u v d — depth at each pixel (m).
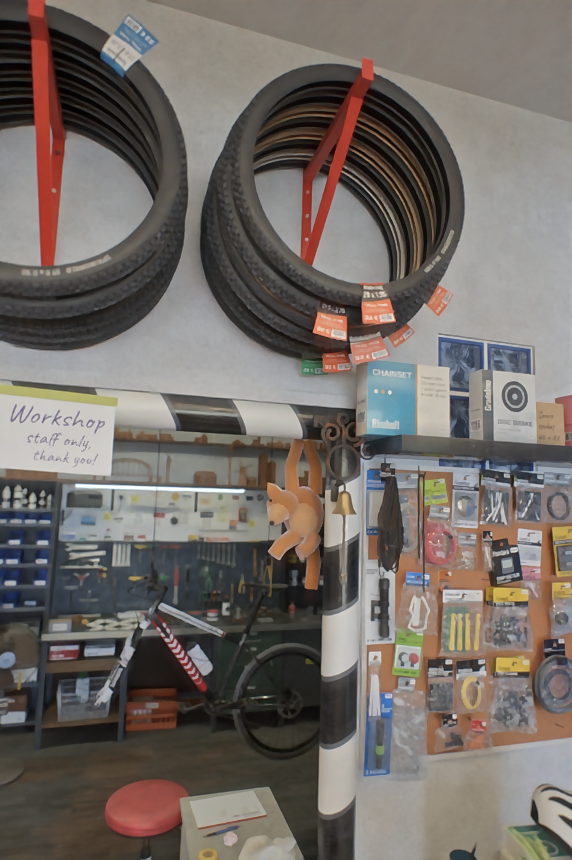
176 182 1.291
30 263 1.545
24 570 4.597
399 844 1.679
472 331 1.971
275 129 1.586
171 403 1.583
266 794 2.081
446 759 1.757
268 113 1.390
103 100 1.460
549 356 2.063
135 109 1.391
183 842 1.911
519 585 1.896
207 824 1.870
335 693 1.643
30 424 1.459
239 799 2.030
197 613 4.340
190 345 1.656
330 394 1.738
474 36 1.832
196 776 3.682
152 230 1.261
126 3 1.715
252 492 5.262
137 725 4.374
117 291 1.290
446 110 2.046
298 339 1.507
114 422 1.554
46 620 4.371
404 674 1.709
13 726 4.373
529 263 2.084
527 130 2.155
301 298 1.379
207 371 1.663
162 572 4.915
